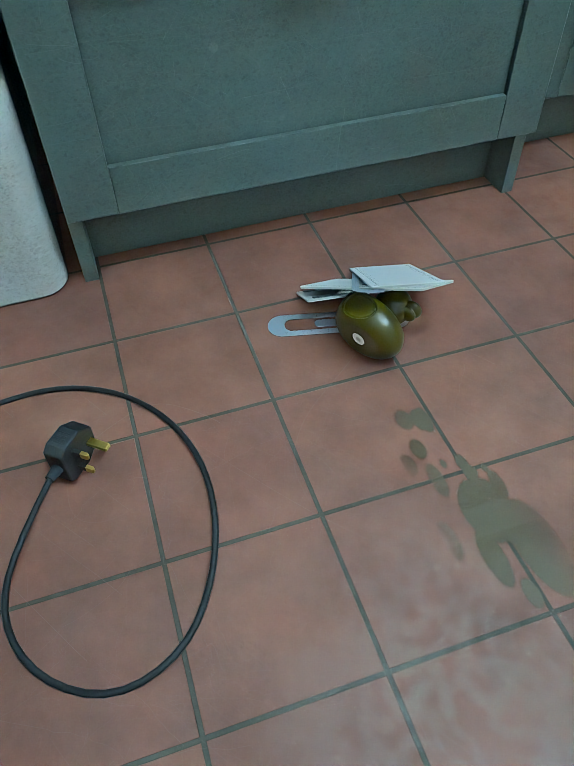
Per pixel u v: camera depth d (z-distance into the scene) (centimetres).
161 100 70.6
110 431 68.5
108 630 54.3
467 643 53.0
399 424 68.1
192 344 77.0
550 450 65.6
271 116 75.8
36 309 81.8
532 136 106.7
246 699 50.5
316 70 73.7
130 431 68.4
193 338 77.7
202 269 86.5
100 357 75.9
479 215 93.5
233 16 66.9
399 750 47.9
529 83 82.8
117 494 63.3
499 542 58.9
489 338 76.6
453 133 84.6
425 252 87.9
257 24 68.2
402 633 53.6
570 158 103.4
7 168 70.0
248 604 55.6
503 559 57.7
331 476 64.1
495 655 52.3
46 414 70.3
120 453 66.5
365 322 69.8
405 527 60.2
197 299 82.4
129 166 73.8
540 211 93.8
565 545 58.6
